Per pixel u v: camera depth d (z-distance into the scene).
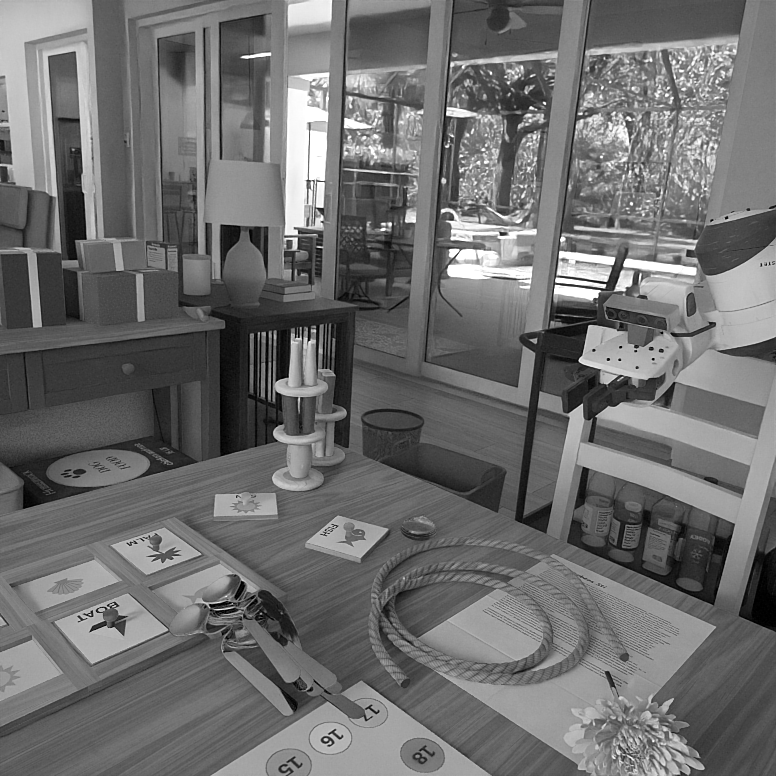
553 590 0.823
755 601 1.830
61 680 0.628
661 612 0.809
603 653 0.730
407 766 0.569
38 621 0.707
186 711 0.616
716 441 1.292
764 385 1.224
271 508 0.988
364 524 0.958
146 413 2.503
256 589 0.795
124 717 0.605
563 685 0.679
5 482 1.983
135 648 0.676
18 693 0.609
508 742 0.604
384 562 0.879
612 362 0.867
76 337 1.850
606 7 6.690
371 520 0.987
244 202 2.681
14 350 1.746
